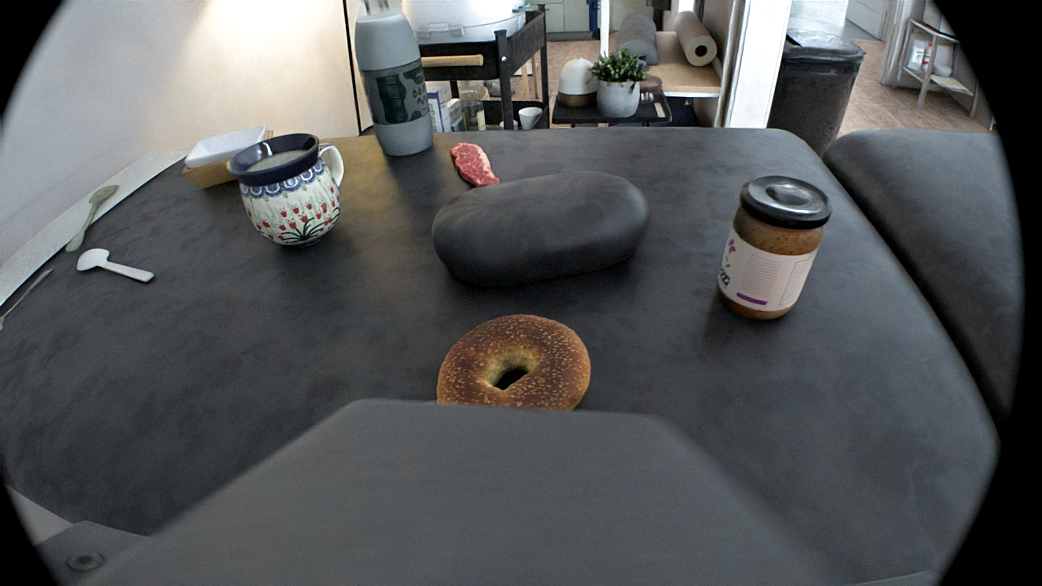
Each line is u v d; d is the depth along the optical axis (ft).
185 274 1.551
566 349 0.982
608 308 1.207
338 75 5.451
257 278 1.479
